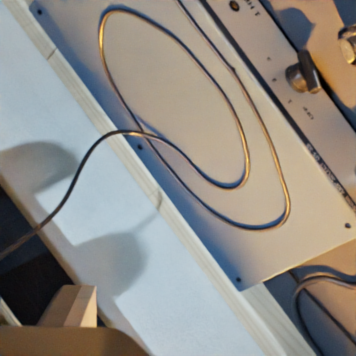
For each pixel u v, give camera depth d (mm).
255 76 569
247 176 611
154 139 649
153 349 700
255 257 652
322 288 724
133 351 101
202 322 745
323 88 623
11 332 102
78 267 690
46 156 719
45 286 641
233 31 575
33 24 749
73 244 697
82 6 638
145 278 727
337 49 600
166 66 613
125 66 640
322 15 594
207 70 590
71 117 756
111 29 630
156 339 706
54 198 705
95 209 727
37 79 751
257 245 644
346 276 700
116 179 756
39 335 101
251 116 585
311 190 583
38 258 648
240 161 612
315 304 733
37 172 706
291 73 585
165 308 727
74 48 666
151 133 658
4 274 624
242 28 583
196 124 622
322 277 705
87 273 693
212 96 599
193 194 659
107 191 744
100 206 732
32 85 744
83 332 102
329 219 586
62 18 658
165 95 628
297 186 590
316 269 717
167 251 756
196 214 671
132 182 767
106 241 719
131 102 655
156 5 591
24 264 638
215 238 670
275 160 586
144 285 723
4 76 729
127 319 697
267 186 608
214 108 603
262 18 604
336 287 713
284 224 615
